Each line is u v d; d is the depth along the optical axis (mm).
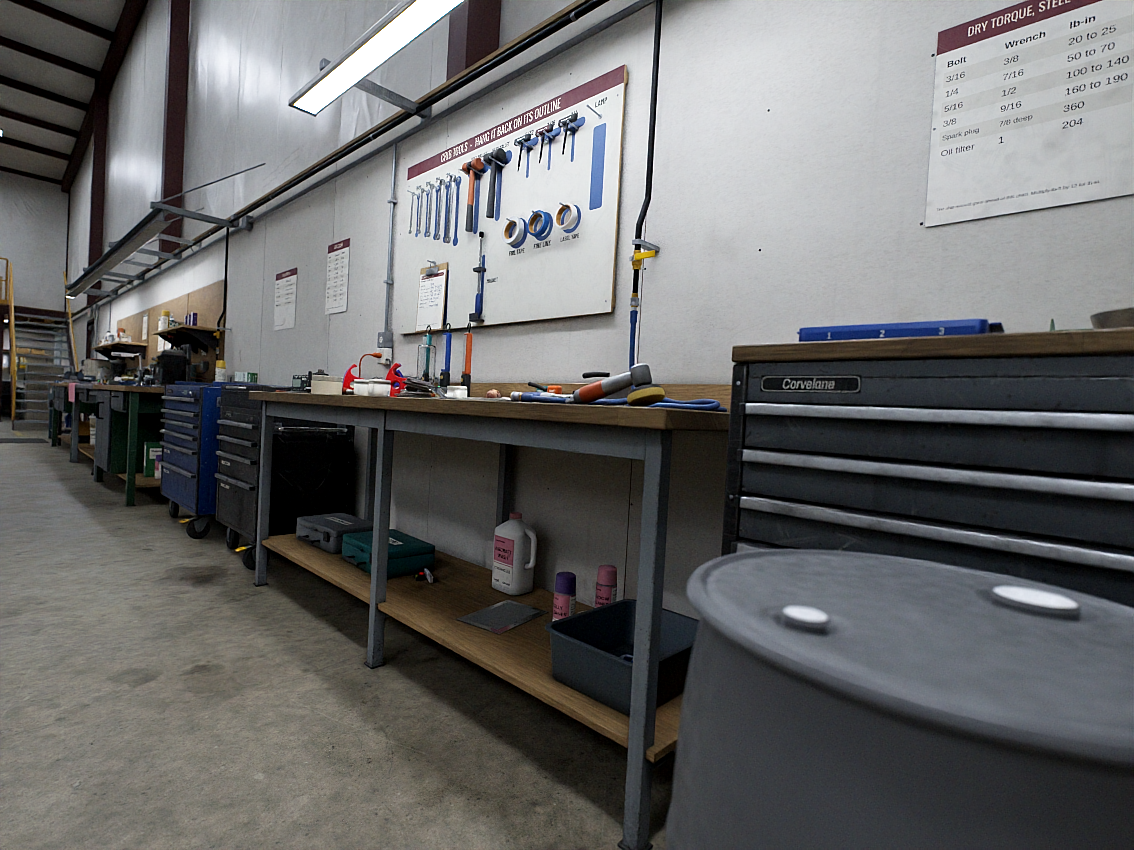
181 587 2644
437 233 2693
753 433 1056
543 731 1620
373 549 1958
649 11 1957
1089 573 737
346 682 1839
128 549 3219
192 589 2626
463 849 1172
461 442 2644
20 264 15430
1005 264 1268
